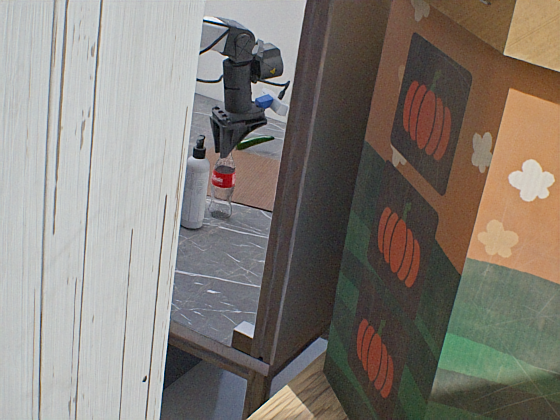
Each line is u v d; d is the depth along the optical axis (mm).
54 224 581
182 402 2419
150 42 604
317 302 1699
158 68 622
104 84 577
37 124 533
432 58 1022
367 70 1538
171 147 669
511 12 837
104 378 694
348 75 1477
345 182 1620
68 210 589
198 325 1695
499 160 905
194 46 651
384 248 1138
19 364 593
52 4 509
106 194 619
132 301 693
